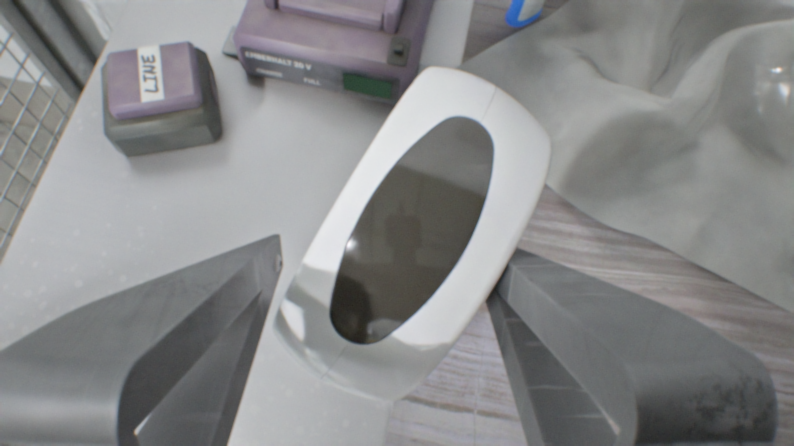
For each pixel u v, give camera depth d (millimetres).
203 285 103
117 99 405
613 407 77
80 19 972
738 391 72
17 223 1356
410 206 114
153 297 96
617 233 449
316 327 125
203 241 429
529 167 125
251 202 443
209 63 456
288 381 397
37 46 926
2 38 1080
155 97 407
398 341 121
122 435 71
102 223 430
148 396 78
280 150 461
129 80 411
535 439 109
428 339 121
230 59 490
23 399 70
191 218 435
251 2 451
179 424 106
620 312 91
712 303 433
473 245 116
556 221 450
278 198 446
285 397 393
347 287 117
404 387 132
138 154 443
